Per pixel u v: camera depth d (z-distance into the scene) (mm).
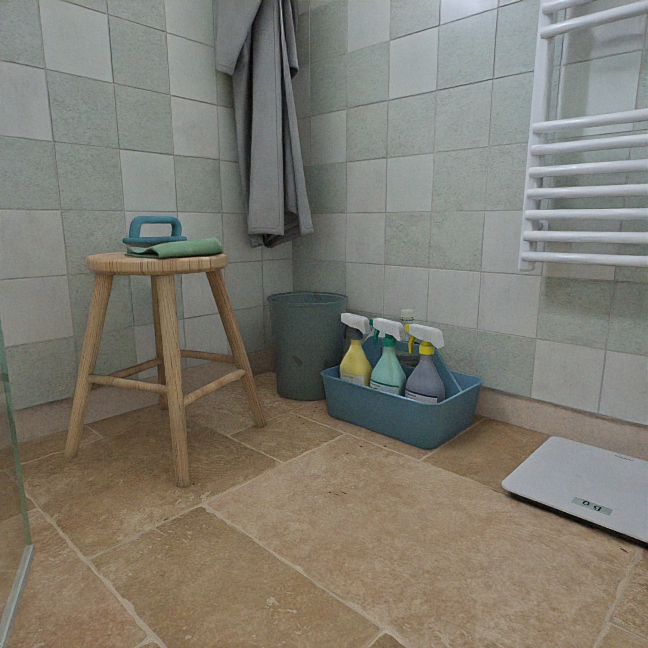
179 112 1305
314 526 830
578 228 1062
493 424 1248
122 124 1200
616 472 960
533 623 630
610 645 596
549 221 1101
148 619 636
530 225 1056
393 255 1402
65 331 1170
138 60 1207
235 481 973
